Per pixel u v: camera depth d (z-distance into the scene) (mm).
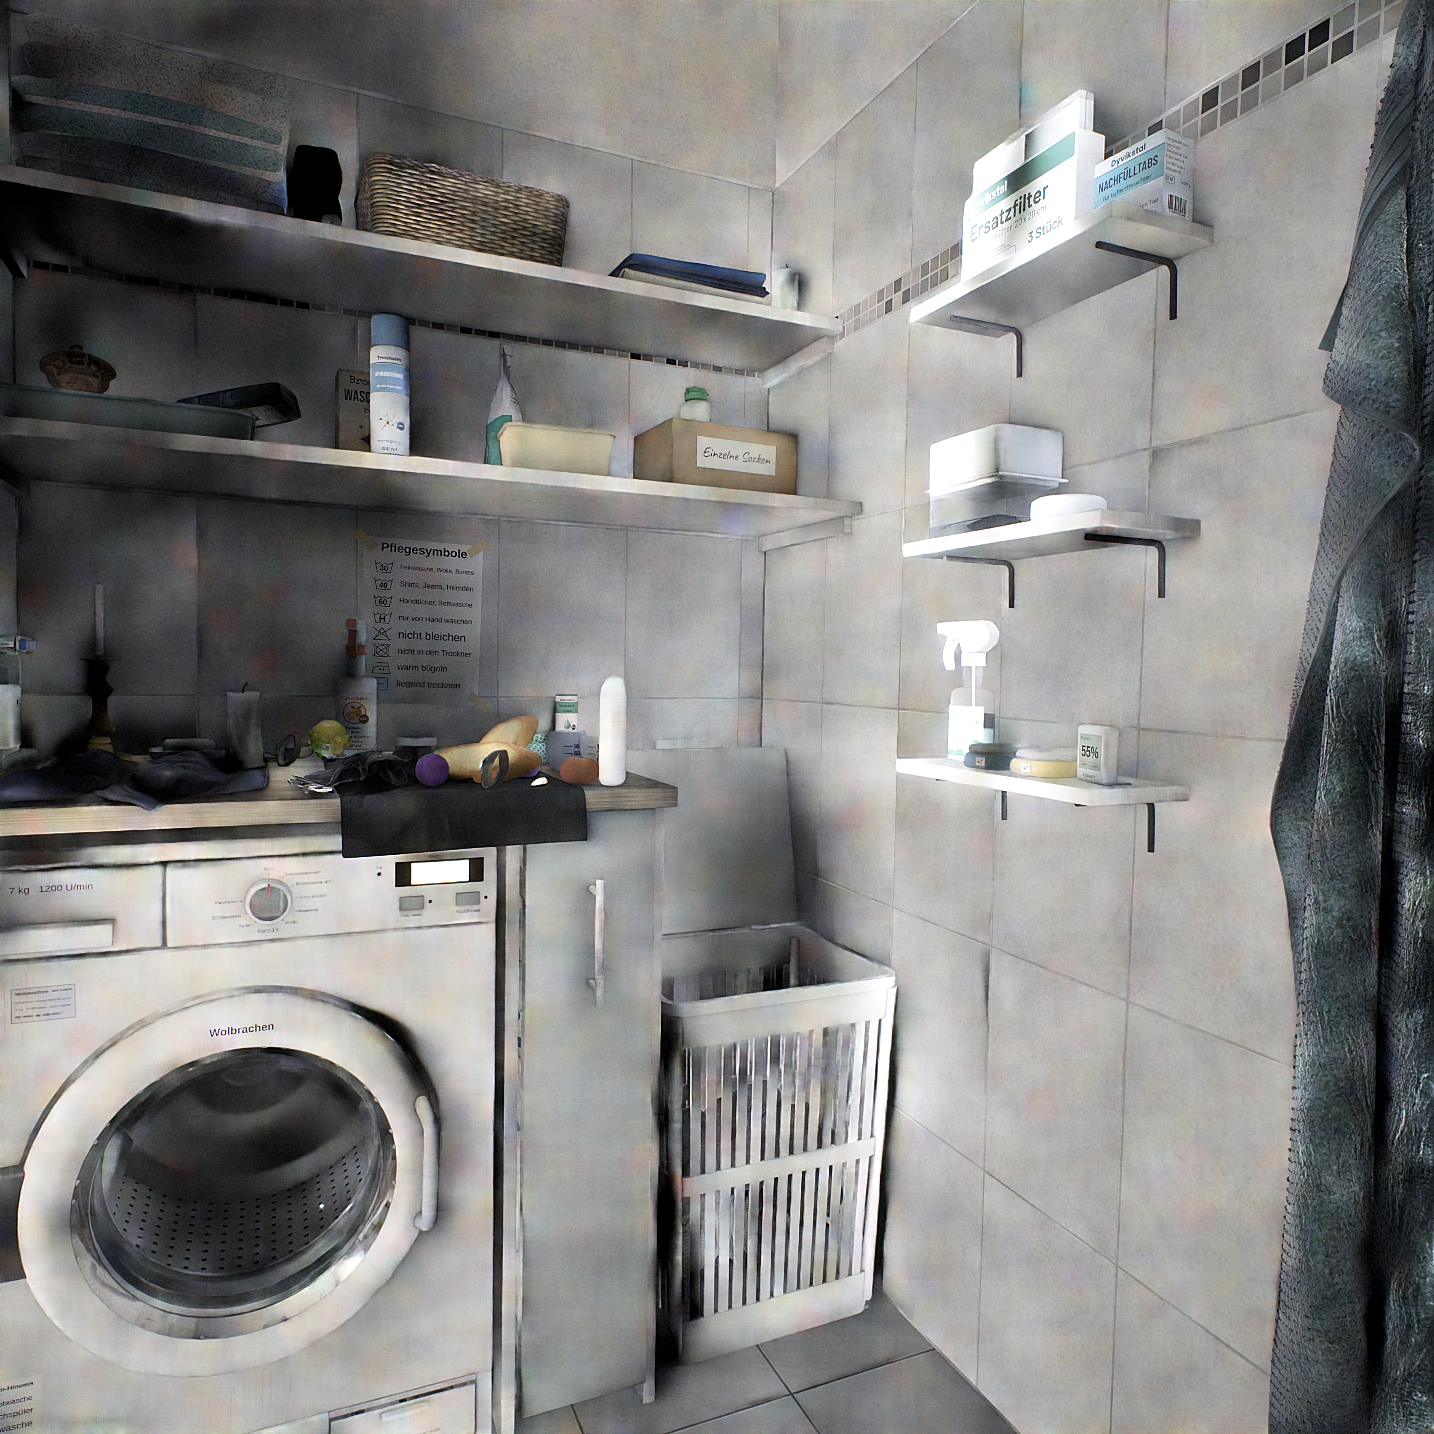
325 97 1721
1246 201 1069
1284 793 993
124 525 1634
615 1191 1379
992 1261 1450
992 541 1219
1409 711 858
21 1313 1115
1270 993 1045
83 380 1516
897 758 1669
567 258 1906
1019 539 1185
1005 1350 1425
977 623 1367
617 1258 1386
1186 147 1101
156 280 1634
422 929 1271
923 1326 1605
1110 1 1241
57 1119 1086
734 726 2103
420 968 1272
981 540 1237
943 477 1340
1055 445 1274
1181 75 1144
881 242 1707
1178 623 1150
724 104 2030
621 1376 1398
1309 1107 844
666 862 1836
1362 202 877
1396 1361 836
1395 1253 844
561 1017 1334
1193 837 1132
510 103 1857
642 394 1982
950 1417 1427
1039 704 1358
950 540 1294
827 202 1871
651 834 1373
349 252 1508
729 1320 1548
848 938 1810
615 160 1934
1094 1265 1270
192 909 1159
